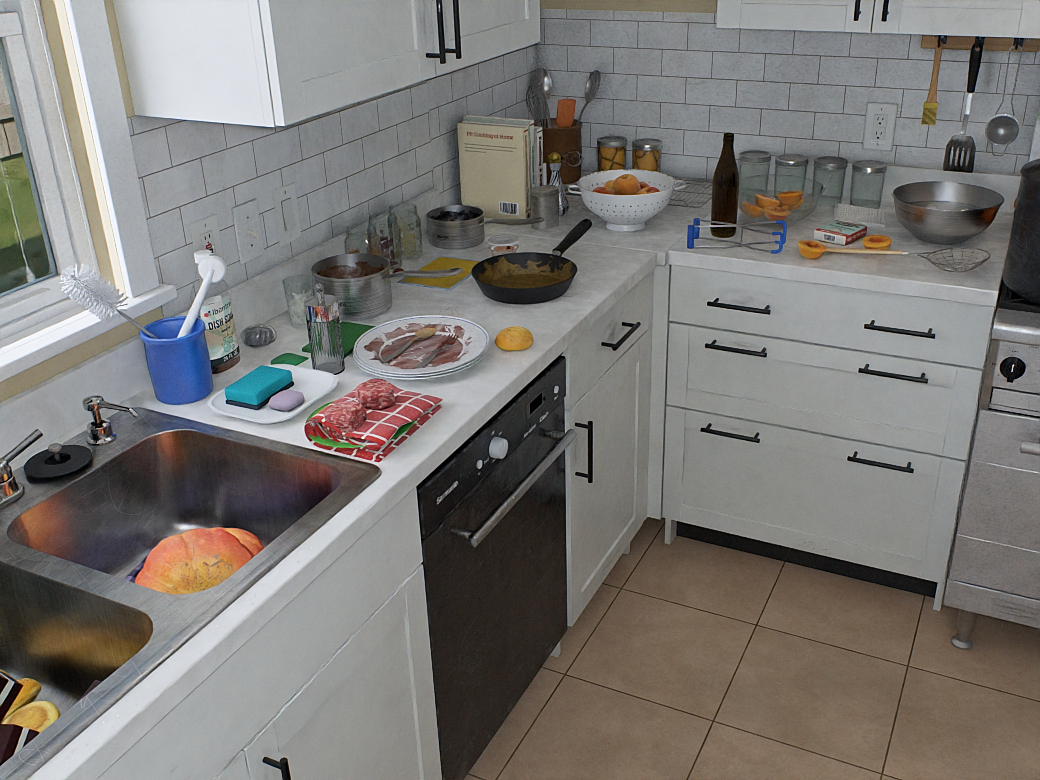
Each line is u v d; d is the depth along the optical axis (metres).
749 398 2.677
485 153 2.789
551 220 2.760
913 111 2.790
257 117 1.717
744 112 2.993
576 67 3.165
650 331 2.702
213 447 1.783
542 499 2.236
